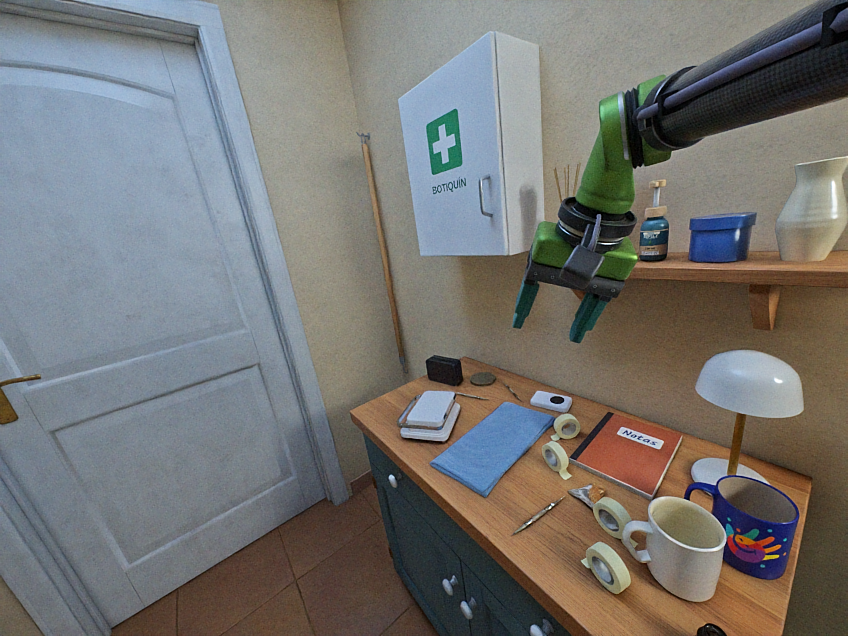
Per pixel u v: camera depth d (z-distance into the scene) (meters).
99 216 1.037
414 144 0.917
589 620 0.414
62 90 0.953
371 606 1.175
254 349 1.373
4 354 0.960
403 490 0.875
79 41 0.957
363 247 1.519
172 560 1.304
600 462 0.645
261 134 1.202
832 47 0.117
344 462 1.631
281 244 1.300
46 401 1.025
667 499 0.460
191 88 1.125
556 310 0.893
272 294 1.339
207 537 1.371
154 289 1.147
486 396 0.960
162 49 1.066
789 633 0.671
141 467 1.200
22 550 0.978
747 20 0.487
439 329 1.374
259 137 1.200
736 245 0.490
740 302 0.584
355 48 1.282
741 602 0.411
